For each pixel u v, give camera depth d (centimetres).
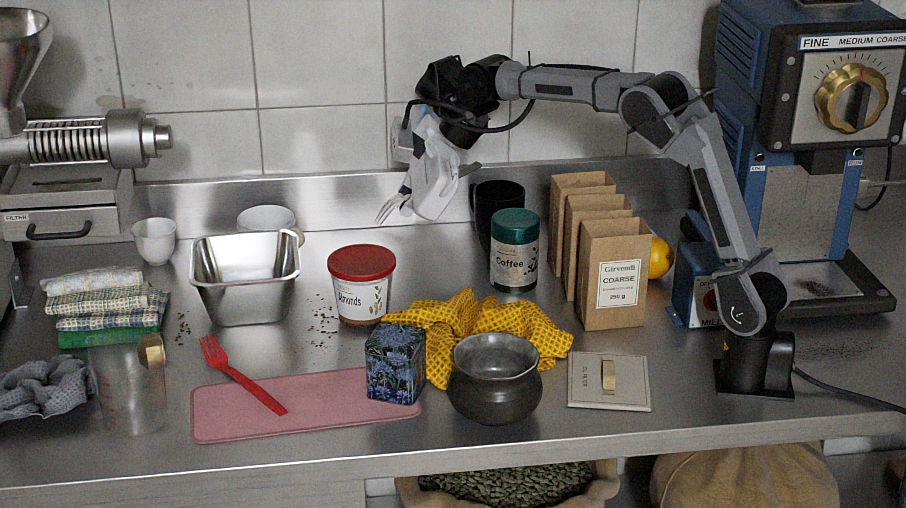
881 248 184.1
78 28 168.8
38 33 140.1
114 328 157.3
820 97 148.4
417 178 168.2
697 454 180.4
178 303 167.7
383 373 143.7
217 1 169.8
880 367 154.1
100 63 171.8
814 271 169.7
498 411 137.7
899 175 199.5
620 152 191.7
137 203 181.3
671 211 195.5
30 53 139.6
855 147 155.8
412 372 143.0
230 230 185.9
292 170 184.6
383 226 189.6
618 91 144.2
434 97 164.9
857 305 162.9
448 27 176.9
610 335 160.6
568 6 178.0
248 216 178.9
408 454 137.5
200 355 155.6
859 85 146.3
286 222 179.5
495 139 187.1
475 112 161.5
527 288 170.8
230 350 156.7
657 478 184.5
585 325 161.1
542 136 188.1
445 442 139.1
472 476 180.6
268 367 153.1
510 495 176.8
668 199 195.1
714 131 140.1
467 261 179.4
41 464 135.1
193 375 151.4
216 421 142.1
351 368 152.5
